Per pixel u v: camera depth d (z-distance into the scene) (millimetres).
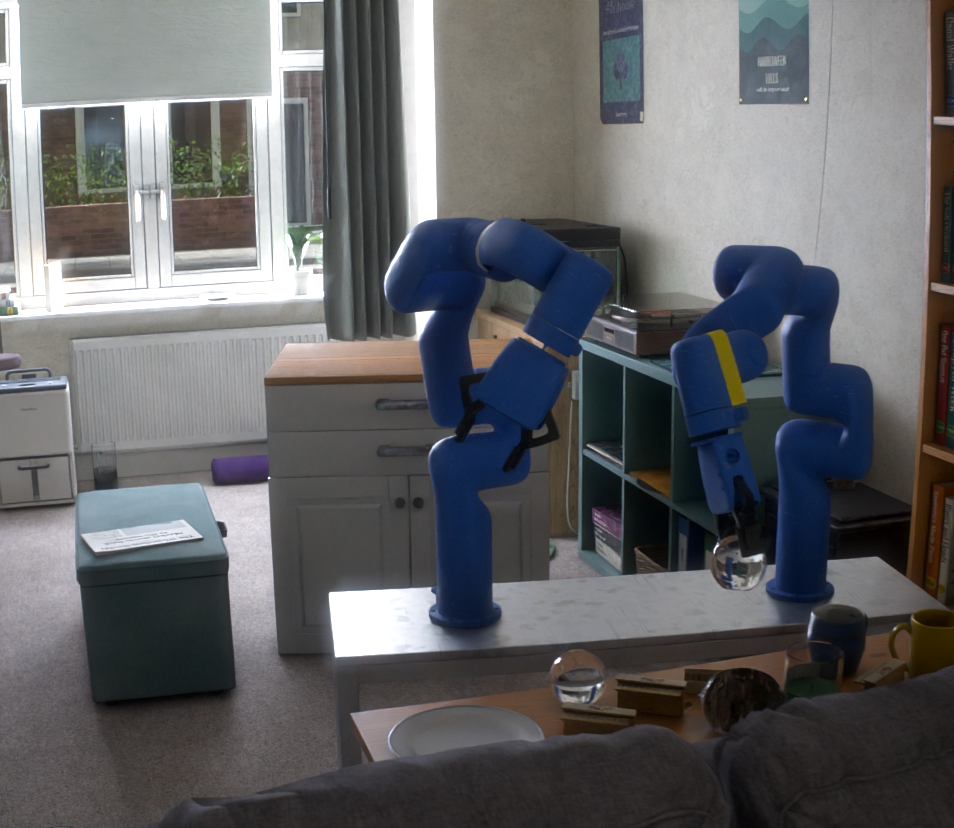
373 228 5211
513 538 3598
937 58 2507
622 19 4709
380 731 1714
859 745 1354
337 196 5181
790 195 3687
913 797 1311
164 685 3312
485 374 1802
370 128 5120
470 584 2195
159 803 2800
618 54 4776
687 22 4204
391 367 3609
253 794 1263
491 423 2226
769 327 1945
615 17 4769
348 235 5160
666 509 4113
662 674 1878
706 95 4131
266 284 5780
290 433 3523
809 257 3619
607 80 4903
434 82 5094
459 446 2156
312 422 3518
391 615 2260
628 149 4779
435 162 5165
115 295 5606
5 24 5239
